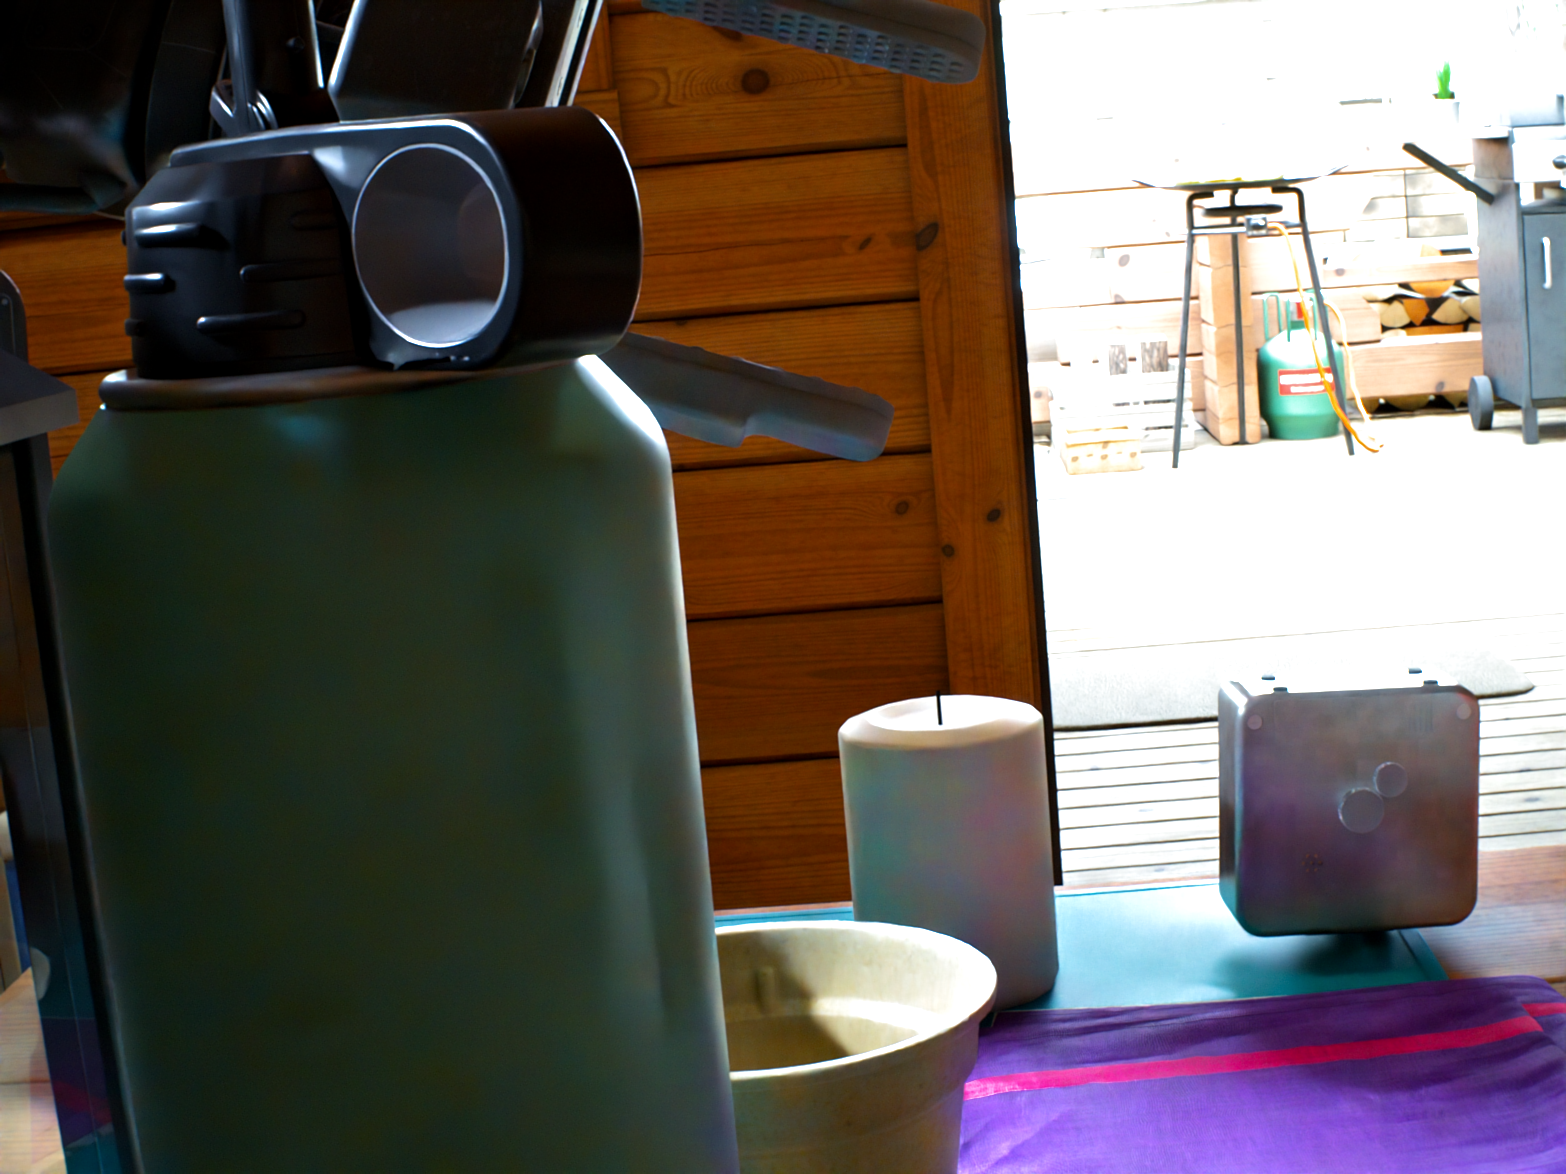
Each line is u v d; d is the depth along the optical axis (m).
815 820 2.751
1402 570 4.885
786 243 2.641
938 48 0.525
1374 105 7.846
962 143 2.600
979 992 0.484
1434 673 0.749
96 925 0.434
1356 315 7.148
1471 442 6.611
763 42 2.605
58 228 2.666
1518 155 6.273
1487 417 6.774
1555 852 0.822
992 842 0.707
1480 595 4.570
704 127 2.622
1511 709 3.701
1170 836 3.208
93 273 2.666
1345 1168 0.553
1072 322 7.175
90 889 0.433
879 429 0.512
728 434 0.515
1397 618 4.431
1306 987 0.713
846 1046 0.533
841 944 0.535
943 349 2.639
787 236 2.640
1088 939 0.774
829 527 2.694
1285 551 5.203
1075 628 4.589
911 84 2.591
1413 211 7.729
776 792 2.747
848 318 2.654
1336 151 7.067
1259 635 4.389
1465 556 4.973
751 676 2.725
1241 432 6.842
